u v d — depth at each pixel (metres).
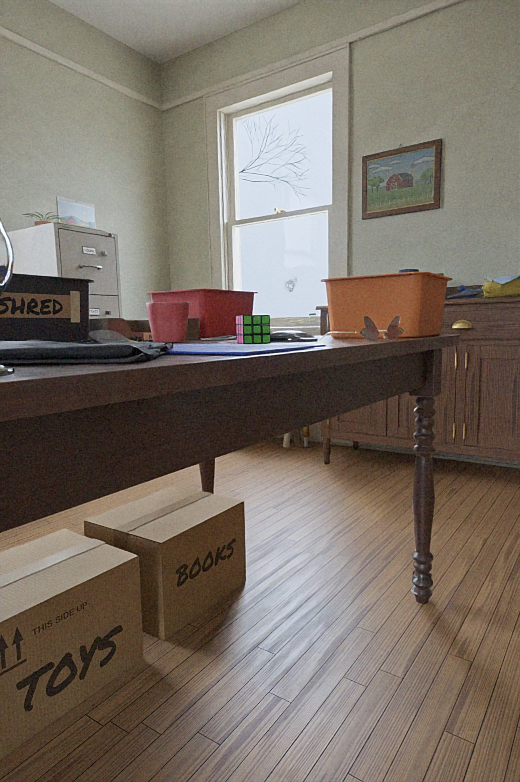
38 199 3.171
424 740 1.001
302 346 0.754
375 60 3.000
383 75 2.983
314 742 0.998
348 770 0.937
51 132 3.222
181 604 1.367
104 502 2.376
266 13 3.319
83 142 3.408
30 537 2.000
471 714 1.064
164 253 4.049
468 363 2.433
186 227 3.953
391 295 1.218
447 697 1.111
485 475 2.673
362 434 2.785
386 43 2.955
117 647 1.188
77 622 1.097
